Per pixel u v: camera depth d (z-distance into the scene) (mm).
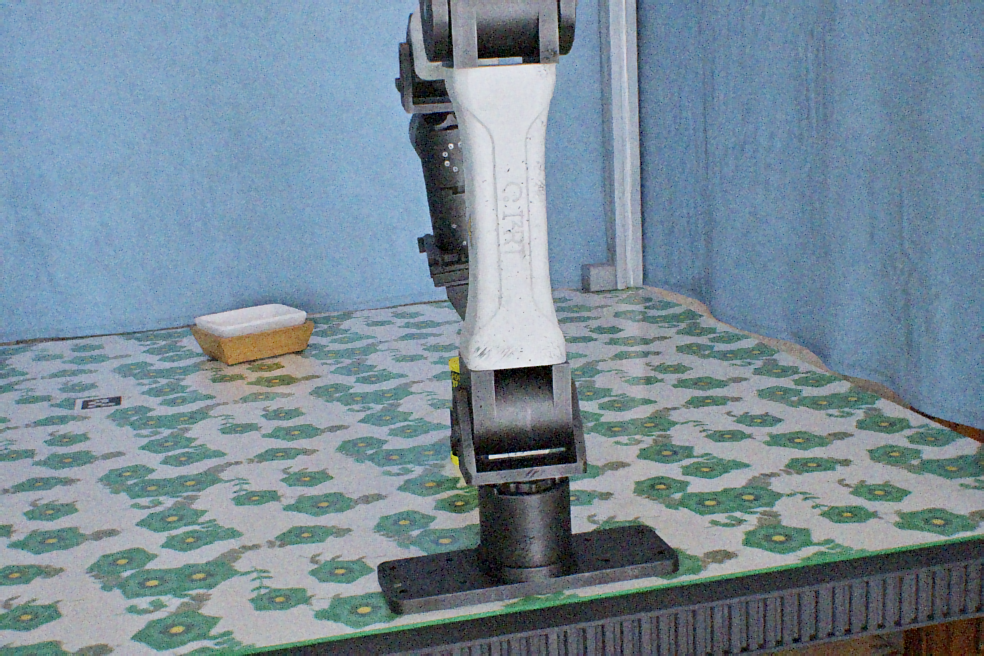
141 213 1720
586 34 1809
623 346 1513
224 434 1249
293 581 893
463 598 837
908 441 1117
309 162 1759
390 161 1787
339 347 1587
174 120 1714
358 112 1758
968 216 1110
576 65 1816
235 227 1767
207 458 1177
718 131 1576
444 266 1073
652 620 829
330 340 1628
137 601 874
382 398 1346
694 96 1673
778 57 1428
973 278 1118
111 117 1684
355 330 1678
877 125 1244
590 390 1333
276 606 854
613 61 1777
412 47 1025
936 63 1117
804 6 1364
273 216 1776
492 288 828
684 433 1174
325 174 1763
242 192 1760
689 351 1473
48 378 1511
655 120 1789
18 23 1637
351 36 1736
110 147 1691
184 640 811
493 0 782
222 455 1183
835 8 1272
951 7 1090
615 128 1798
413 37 1012
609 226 1853
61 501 1082
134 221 1718
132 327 1745
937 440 1116
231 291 1782
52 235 1703
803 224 1427
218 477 1122
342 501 1046
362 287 1804
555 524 849
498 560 855
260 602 862
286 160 1759
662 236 1817
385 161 1784
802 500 993
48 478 1145
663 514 979
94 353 1628
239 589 884
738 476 1053
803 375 1346
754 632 846
